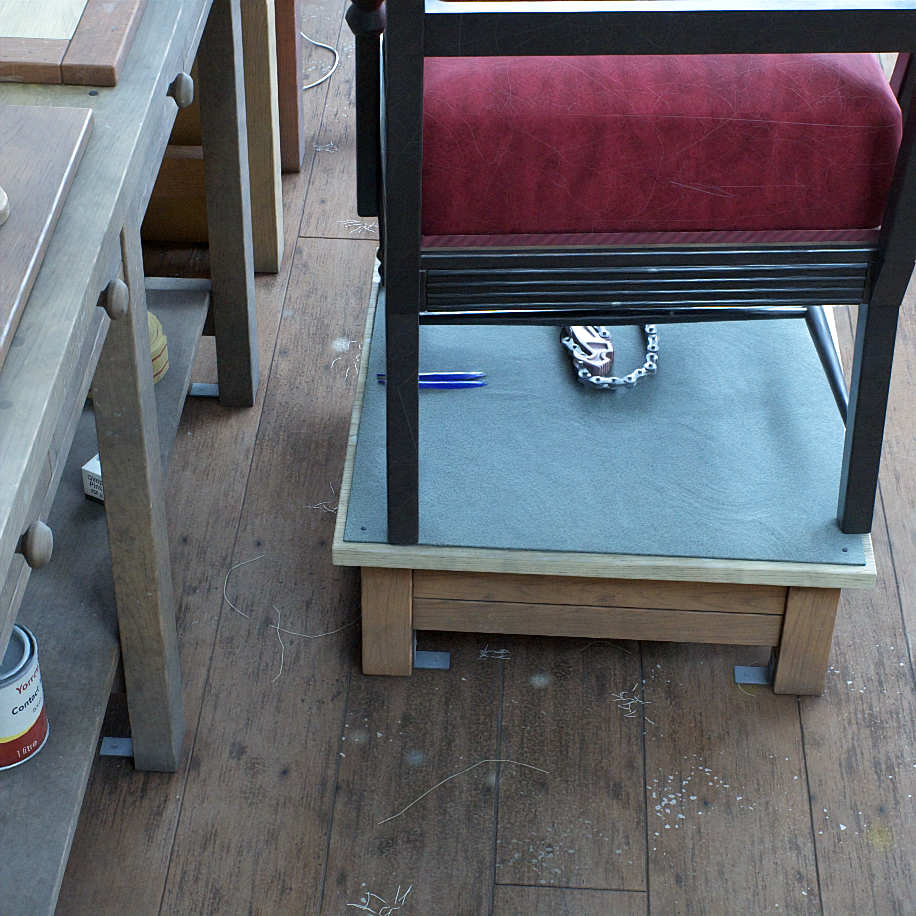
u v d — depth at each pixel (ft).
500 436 8.216
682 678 8.241
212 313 9.334
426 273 7.126
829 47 6.457
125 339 6.542
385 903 7.321
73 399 5.734
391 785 7.763
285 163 11.237
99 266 5.471
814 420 8.337
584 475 8.031
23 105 6.065
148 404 6.838
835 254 7.167
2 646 5.048
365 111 7.245
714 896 7.372
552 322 8.276
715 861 7.500
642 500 7.917
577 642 8.394
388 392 7.373
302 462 9.285
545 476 8.022
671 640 8.066
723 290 7.226
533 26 6.339
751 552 7.689
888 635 8.460
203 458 9.294
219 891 7.349
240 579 8.658
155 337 8.605
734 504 7.908
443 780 7.787
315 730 7.980
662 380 8.534
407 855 7.496
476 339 8.741
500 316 8.262
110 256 5.612
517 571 7.706
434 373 8.539
